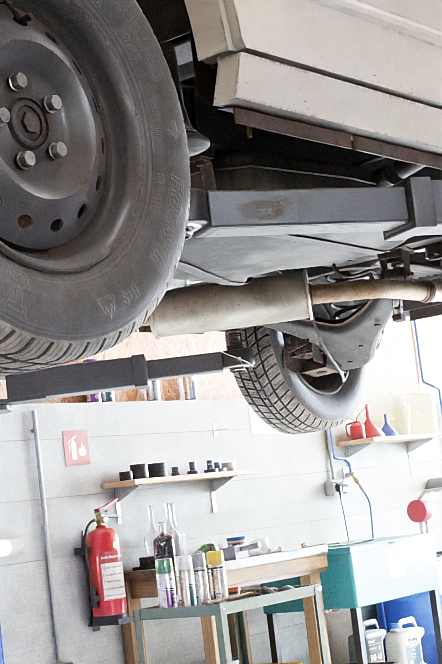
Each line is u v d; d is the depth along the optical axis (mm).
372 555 6766
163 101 2108
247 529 7111
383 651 7284
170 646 6521
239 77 2230
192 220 2276
